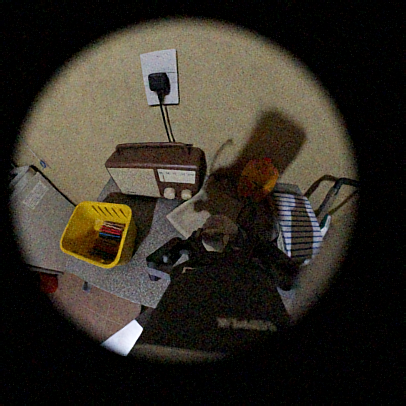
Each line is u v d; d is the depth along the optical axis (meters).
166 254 0.111
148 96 0.226
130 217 0.229
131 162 0.255
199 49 0.145
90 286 0.765
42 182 0.565
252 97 0.203
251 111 0.228
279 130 0.244
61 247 0.177
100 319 0.589
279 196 0.295
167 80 0.196
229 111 0.241
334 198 0.235
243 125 0.261
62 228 0.744
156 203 0.344
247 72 0.164
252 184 0.264
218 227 0.171
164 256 0.104
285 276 0.065
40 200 0.554
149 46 0.143
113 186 0.393
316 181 0.335
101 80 0.195
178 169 0.246
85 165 0.455
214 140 0.311
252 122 0.249
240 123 0.259
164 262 0.104
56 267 0.619
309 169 0.305
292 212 0.258
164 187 0.299
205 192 0.321
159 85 0.187
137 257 0.249
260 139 0.279
